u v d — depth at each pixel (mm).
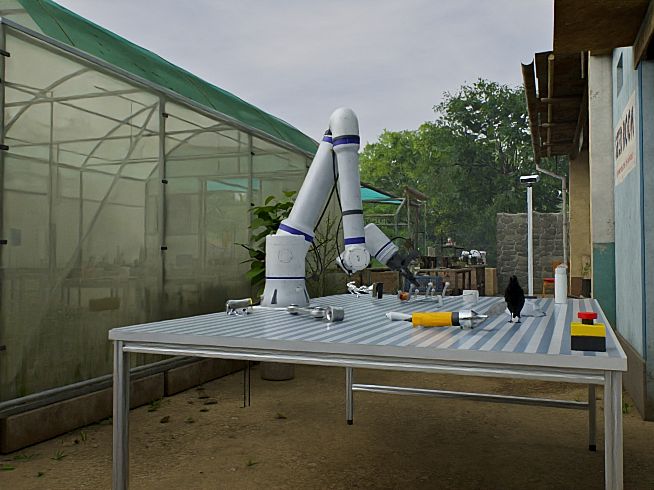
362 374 4827
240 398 4009
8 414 2876
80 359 3341
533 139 8471
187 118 4359
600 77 5018
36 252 3065
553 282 13456
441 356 1339
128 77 3737
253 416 3555
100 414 3437
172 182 4177
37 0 3406
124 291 3700
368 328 1718
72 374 3283
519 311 1880
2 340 2864
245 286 5164
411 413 3614
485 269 15204
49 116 3154
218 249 4758
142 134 3874
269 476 2574
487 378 4677
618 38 3672
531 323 1848
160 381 3970
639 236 3613
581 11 3271
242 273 5117
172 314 4159
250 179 5271
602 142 4999
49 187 3149
